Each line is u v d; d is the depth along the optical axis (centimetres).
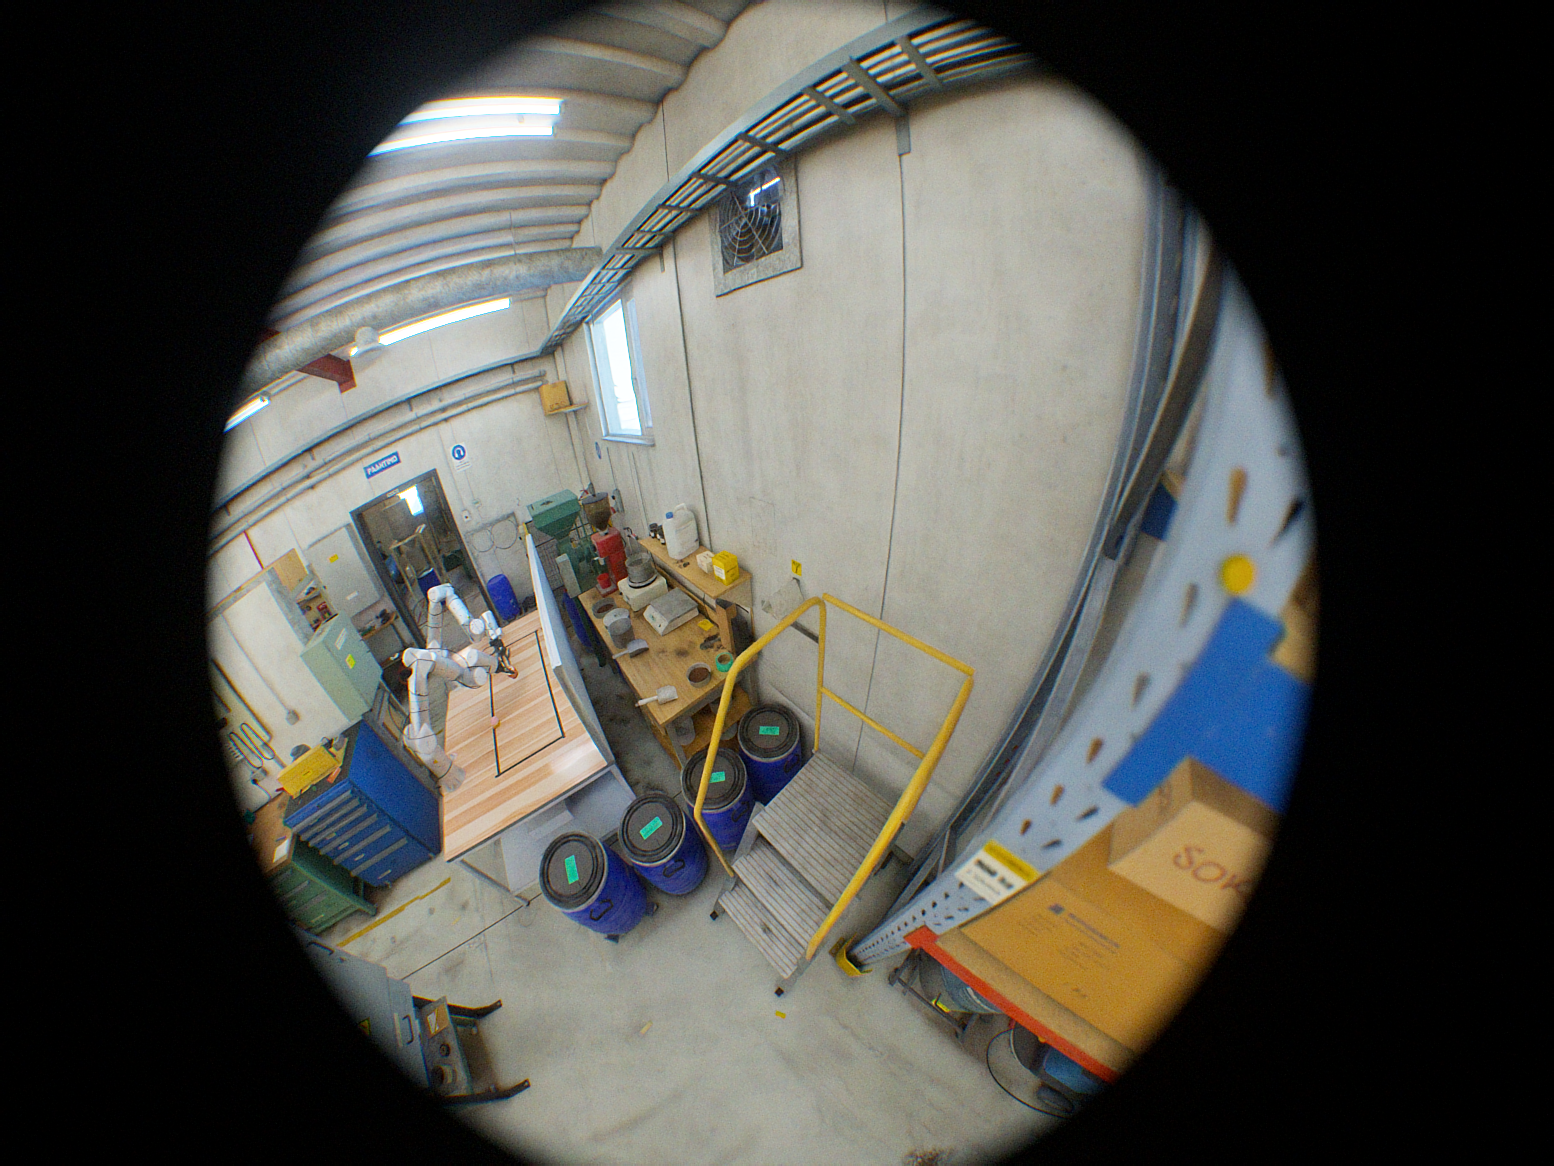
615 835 196.6
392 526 363.2
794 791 146.1
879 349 80.7
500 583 353.5
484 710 185.5
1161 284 25.5
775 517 145.5
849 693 153.4
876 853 61.4
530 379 323.9
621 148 100.5
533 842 167.8
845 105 42.8
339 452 188.8
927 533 94.0
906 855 167.0
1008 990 41.7
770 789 191.6
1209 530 10.9
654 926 152.3
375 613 268.3
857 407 94.4
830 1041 102.3
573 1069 84.8
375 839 121.6
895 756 144.1
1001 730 95.4
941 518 88.6
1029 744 53.1
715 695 199.4
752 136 54.9
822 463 114.1
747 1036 107.1
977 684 97.9
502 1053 80.9
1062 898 31.9
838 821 132.7
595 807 190.6
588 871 119.8
